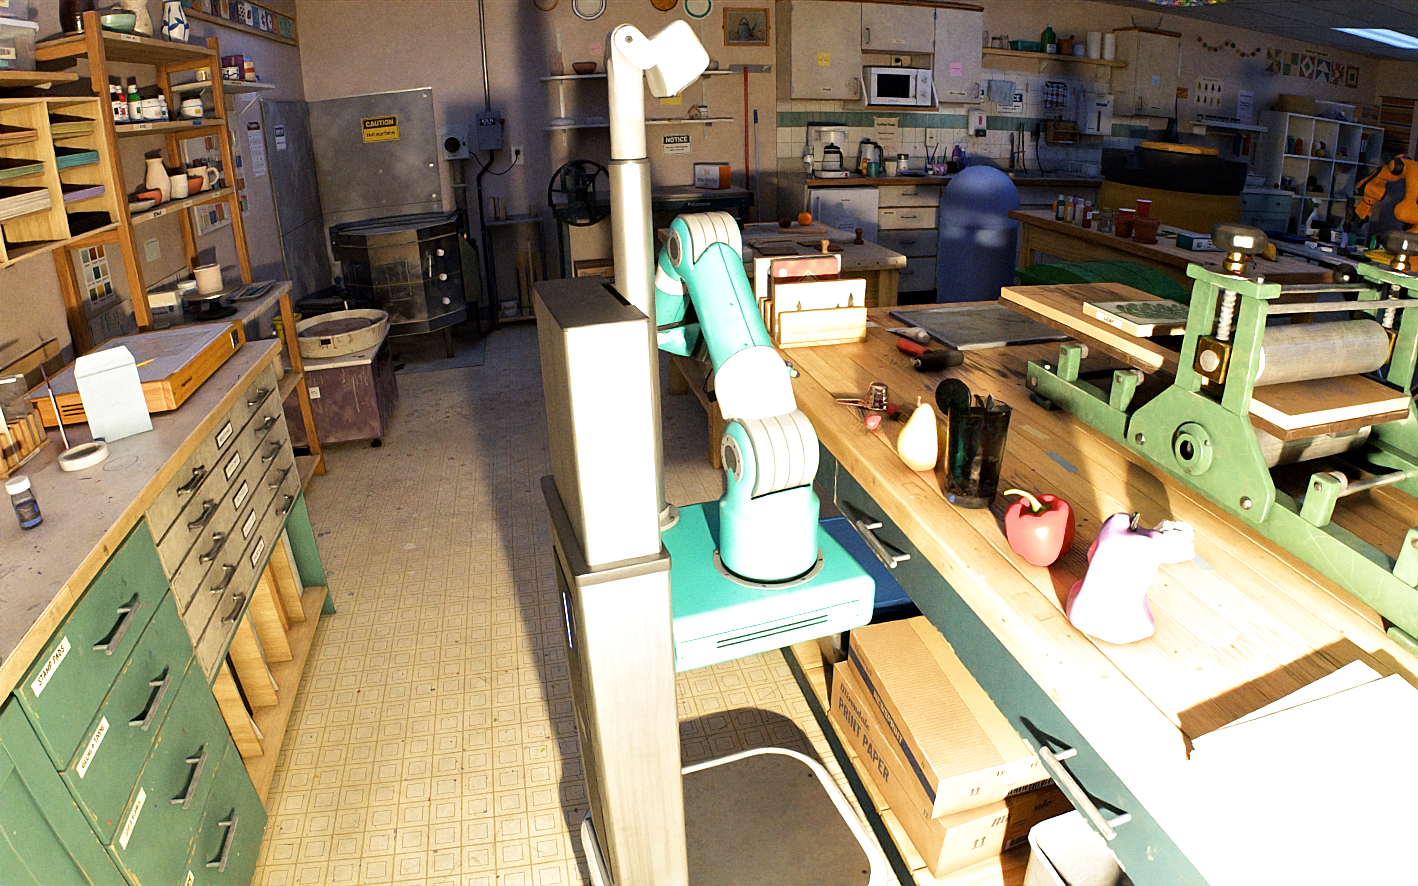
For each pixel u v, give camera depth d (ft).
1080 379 4.171
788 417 3.182
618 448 2.635
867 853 4.094
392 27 15.036
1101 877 3.497
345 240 14.168
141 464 4.072
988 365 5.040
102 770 2.988
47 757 2.603
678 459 10.820
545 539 8.936
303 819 5.185
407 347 16.169
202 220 9.533
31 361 5.497
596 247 17.961
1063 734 2.528
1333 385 3.171
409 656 6.998
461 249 15.045
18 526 3.383
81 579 3.047
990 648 2.987
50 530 3.351
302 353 10.945
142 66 7.754
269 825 5.103
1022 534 2.813
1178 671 2.270
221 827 4.064
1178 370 3.238
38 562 3.073
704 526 3.753
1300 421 2.870
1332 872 1.465
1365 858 1.477
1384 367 14.157
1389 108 20.862
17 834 2.315
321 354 10.891
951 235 14.478
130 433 4.481
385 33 15.049
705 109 16.873
